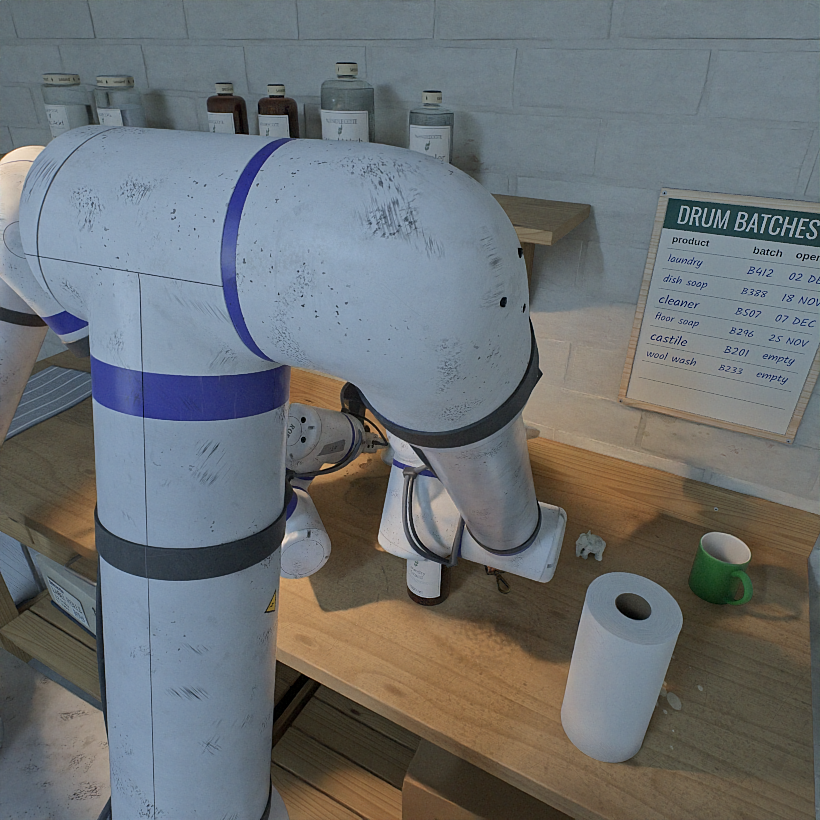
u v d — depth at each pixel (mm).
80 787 849
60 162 323
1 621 1810
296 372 1568
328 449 1065
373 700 880
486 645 955
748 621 1002
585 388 1223
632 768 792
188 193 290
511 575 1084
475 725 840
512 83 1040
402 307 265
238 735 418
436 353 283
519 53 1018
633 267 1074
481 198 276
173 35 1327
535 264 1158
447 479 501
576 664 775
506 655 939
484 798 1167
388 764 1478
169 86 1392
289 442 1036
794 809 751
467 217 265
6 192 617
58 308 669
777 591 1059
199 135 318
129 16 1362
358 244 260
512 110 1062
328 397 1551
